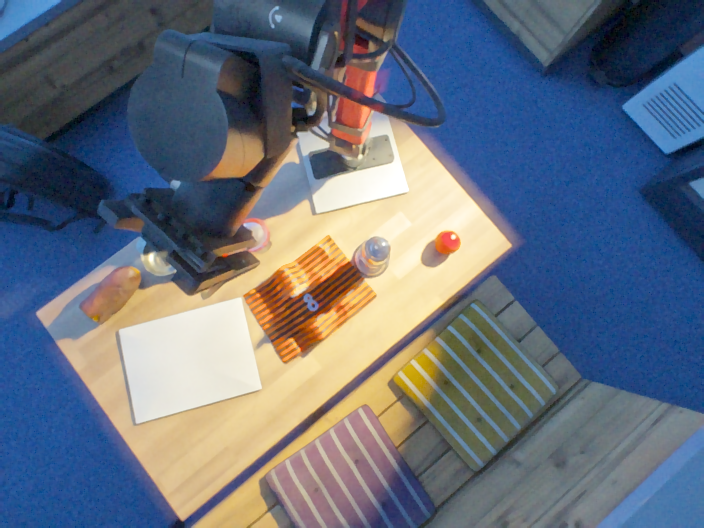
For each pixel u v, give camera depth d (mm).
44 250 1488
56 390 1418
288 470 931
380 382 1003
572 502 709
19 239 1492
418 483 948
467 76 1612
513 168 1560
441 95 1599
